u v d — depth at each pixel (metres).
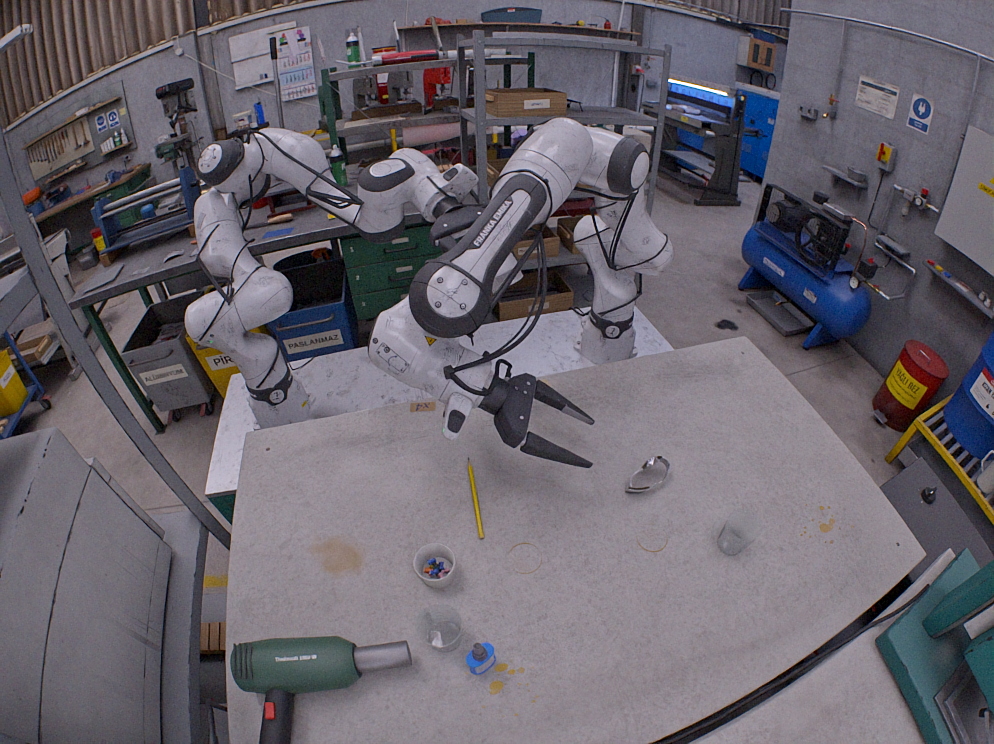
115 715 0.267
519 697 0.461
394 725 0.425
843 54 1.673
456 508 0.683
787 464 0.727
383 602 0.558
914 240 1.684
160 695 0.376
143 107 3.200
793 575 0.560
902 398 1.682
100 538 0.381
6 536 0.224
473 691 0.467
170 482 0.539
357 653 0.456
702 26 4.314
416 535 0.644
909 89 1.362
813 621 0.496
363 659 0.451
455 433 0.614
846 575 0.543
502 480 0.725
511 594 0.574
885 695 0.343
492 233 0.538
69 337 0.348
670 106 4.147
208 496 0.858
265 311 0.824
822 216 1.954
